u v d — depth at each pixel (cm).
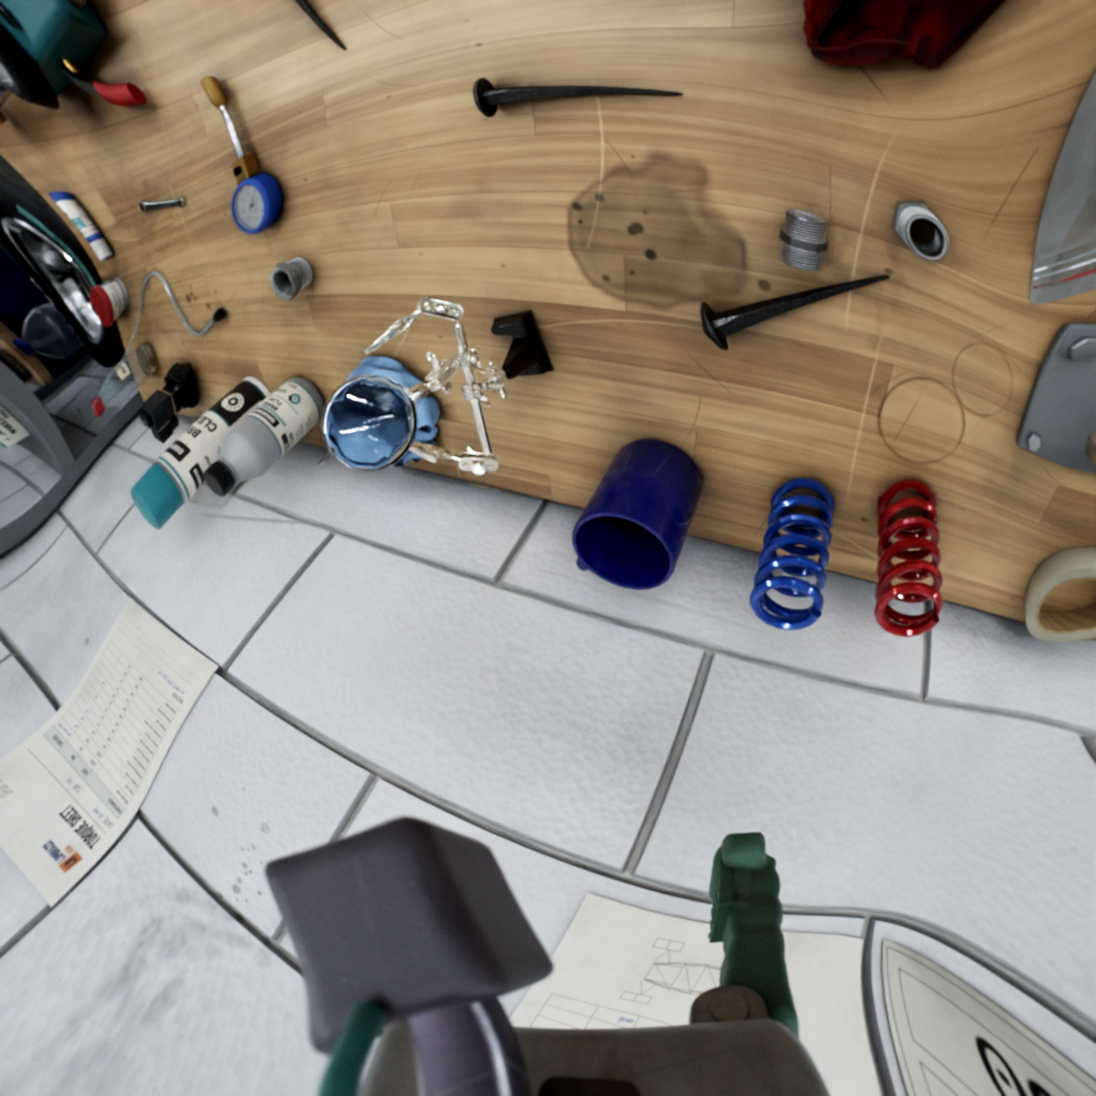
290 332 54.1
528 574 51.6
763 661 43.4
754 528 47.0
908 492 37.4
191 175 41.5
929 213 21.1
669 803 35.6
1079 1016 22.2
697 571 50.1
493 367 39.4
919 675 39.3
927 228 23.4
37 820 32.7
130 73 35.5
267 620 49.9
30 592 54.8
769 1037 6.4
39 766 36.0
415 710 42.5
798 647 43.3
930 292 26.5
